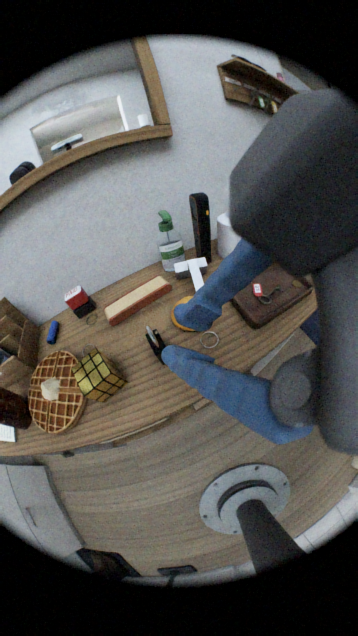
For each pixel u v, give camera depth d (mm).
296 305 272
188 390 220
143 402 218
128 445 765
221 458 649
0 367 209
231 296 115
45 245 264
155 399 219
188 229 414
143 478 616
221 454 665
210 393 66
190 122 197
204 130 220
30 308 331
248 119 202
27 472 384
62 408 209
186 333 282
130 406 216
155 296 336
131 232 351
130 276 418
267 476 478
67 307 396
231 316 287
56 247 282
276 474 469
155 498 518
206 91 127
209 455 674
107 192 260
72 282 359
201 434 765
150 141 212
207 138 238
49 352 305
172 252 353
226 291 113
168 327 296
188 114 179
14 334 273
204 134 228
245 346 246
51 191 198
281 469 501
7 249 211
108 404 221
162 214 279
